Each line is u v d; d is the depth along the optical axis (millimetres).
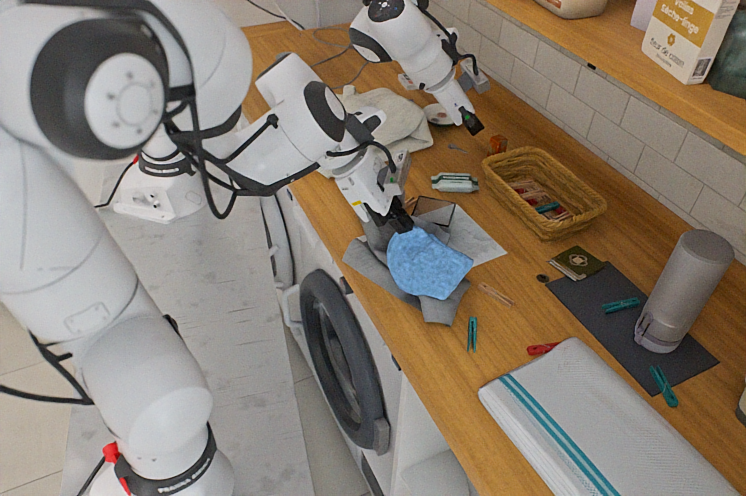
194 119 551
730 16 771
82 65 388
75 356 620
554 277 1104
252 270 1230
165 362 592
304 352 2012
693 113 796
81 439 936
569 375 915
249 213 1369
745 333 1011
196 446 753
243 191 814
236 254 1265
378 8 999
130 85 412
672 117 1105
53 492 1676
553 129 1397
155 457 706
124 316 628
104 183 1444
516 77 1493
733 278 1064
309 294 1476
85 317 519
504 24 1477
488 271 1112
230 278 1211
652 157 1174
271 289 1190
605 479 799
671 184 1150
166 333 633
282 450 930
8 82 402
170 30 480
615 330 1005
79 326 522
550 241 1169
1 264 451
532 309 1042
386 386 1230
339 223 1208
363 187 923
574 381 909
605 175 1284
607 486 792
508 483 803
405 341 983
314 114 762
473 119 1182
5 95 408
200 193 1370
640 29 983
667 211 1164
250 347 1080
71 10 434
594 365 914
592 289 1077
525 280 1096
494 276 1102
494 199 1279
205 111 604
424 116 1373
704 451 844
